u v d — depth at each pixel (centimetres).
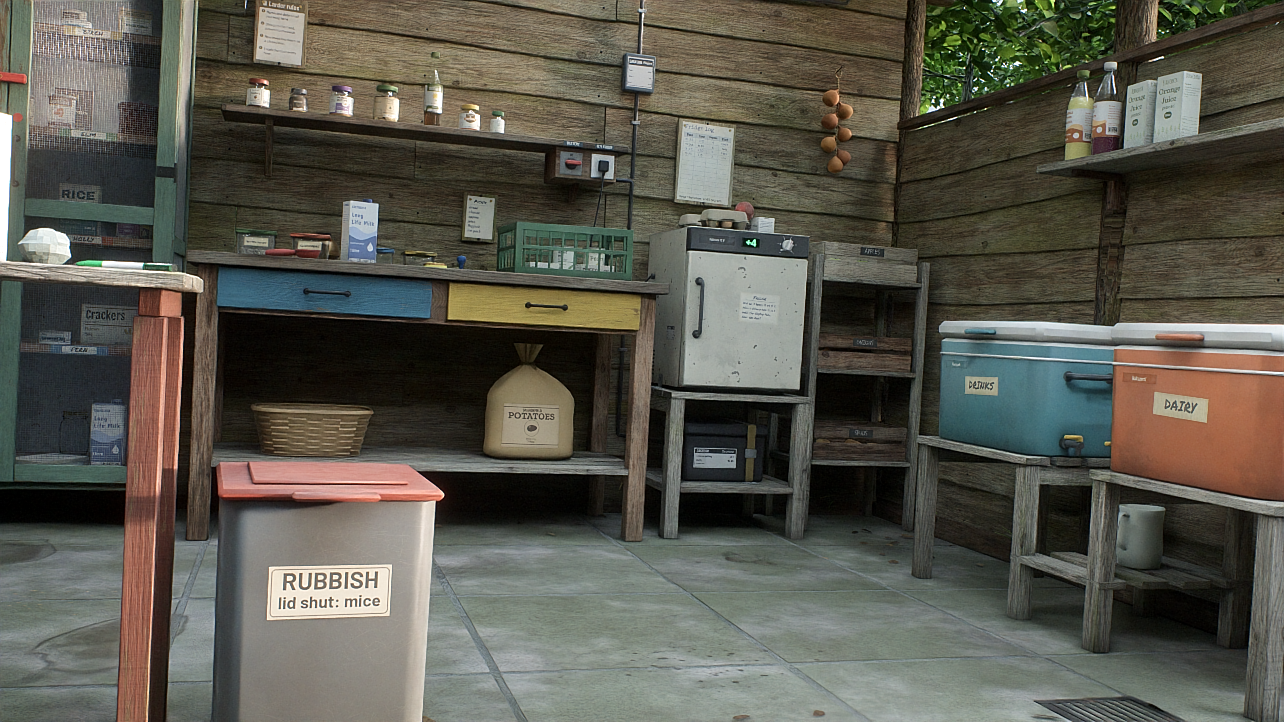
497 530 389.7
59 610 257.9
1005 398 312.7
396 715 169.1
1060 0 2252.8
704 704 218.2
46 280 151.4
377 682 167.8
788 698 224.8
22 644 231.1
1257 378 231.4
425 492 168.3
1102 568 272.0
